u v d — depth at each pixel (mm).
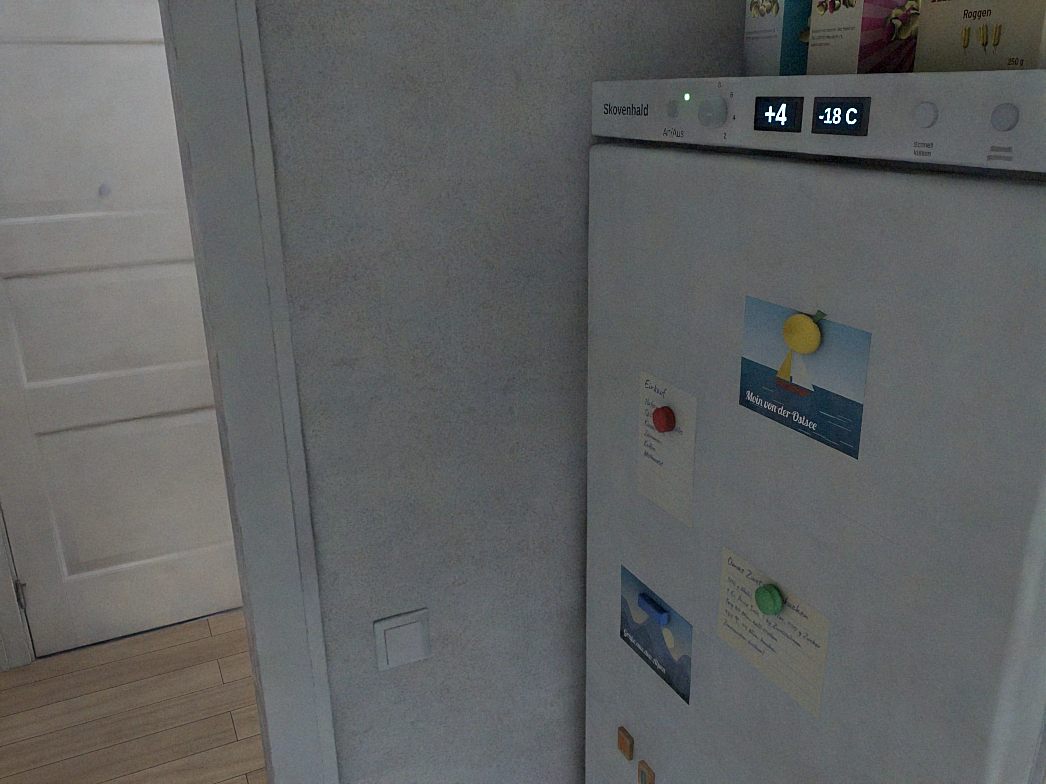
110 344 2786
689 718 1005
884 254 650
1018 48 659
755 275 784
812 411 744
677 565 977
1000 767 636
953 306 604
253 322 1032
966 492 618
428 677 1307
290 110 998
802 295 734
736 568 878
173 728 2633
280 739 1209
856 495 714
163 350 2860
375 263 1092
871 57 822
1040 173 602
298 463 1100
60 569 2913
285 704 1196
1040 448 562
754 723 891
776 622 833
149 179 2700
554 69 1121
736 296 812
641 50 1166
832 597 758
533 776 1457
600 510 1123
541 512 1310
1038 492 569
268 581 1134
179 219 2765
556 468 1299
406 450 1184
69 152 2588
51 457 2810
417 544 1233
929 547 655
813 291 722
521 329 1207
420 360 1155
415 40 1036
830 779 798
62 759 2519
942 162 602
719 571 906
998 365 580
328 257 1064
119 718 2679
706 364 870
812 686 800
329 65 1002
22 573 2865
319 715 1219
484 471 1247
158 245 2761
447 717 1344
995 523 601
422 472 1204
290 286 1054
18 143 2527
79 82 2549
